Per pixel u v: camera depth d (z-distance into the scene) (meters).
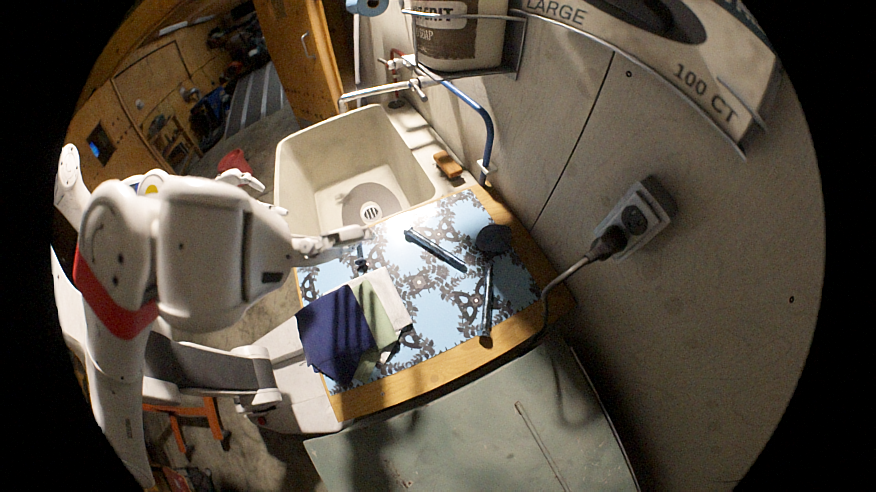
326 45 1.035
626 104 0.181
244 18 3.176
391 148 0.926
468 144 0.585
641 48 0.089
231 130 2.522
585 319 0.400
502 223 0.502
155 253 0.076
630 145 0.202
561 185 0.347
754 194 0.069
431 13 0.211
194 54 1.942
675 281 0.193
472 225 0.498
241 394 0.423
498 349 0.373
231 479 0.562
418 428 0.302
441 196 0.595
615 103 0.193
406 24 0.547
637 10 0.063
